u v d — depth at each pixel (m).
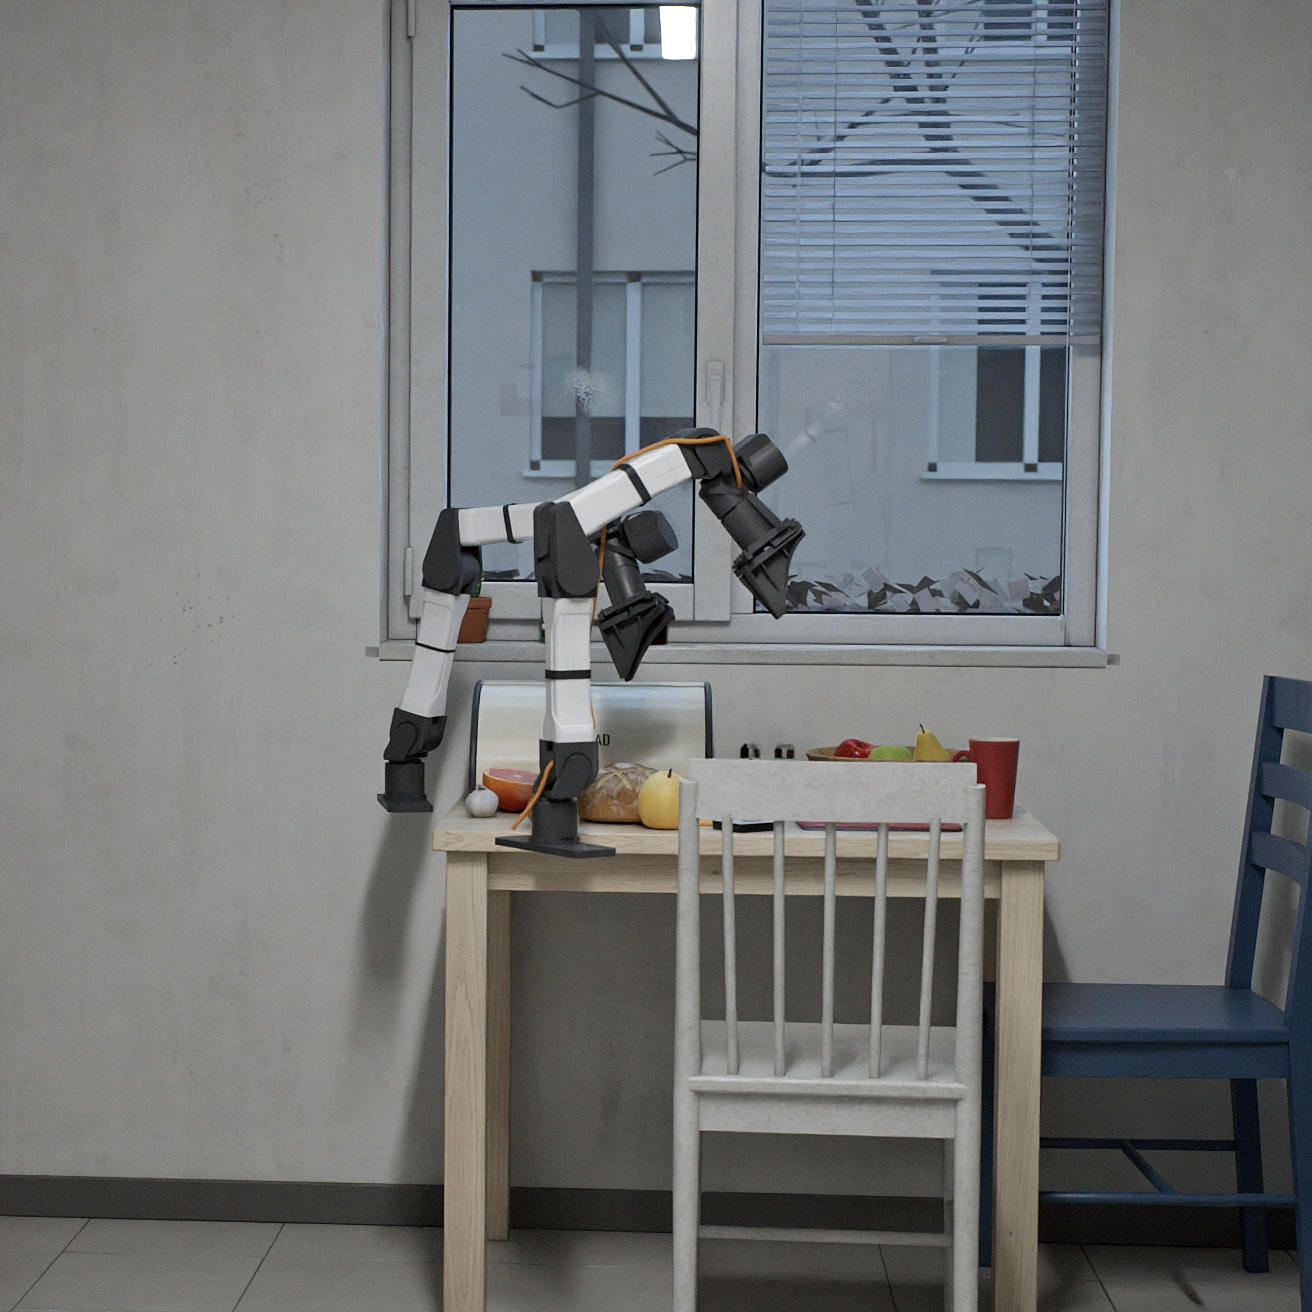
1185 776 4.763
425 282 4.904
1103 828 4.778
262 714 4.873
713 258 4.865
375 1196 4.896
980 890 3.768
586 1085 4.871
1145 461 4.736
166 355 4.847
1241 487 4.726
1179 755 4.761
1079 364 4.852
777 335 4.844
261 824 4.885
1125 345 4.726
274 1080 4.911
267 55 4.803
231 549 4.859
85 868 4.913
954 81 4.808
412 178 4.895
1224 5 4.681
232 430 4.846
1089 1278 4.596
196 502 4.859
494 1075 4.784
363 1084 4.900
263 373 4.836
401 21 4.901
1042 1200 4.274
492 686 4.672
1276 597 4.733
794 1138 4.849
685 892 3.809
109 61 4.823
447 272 4.921
